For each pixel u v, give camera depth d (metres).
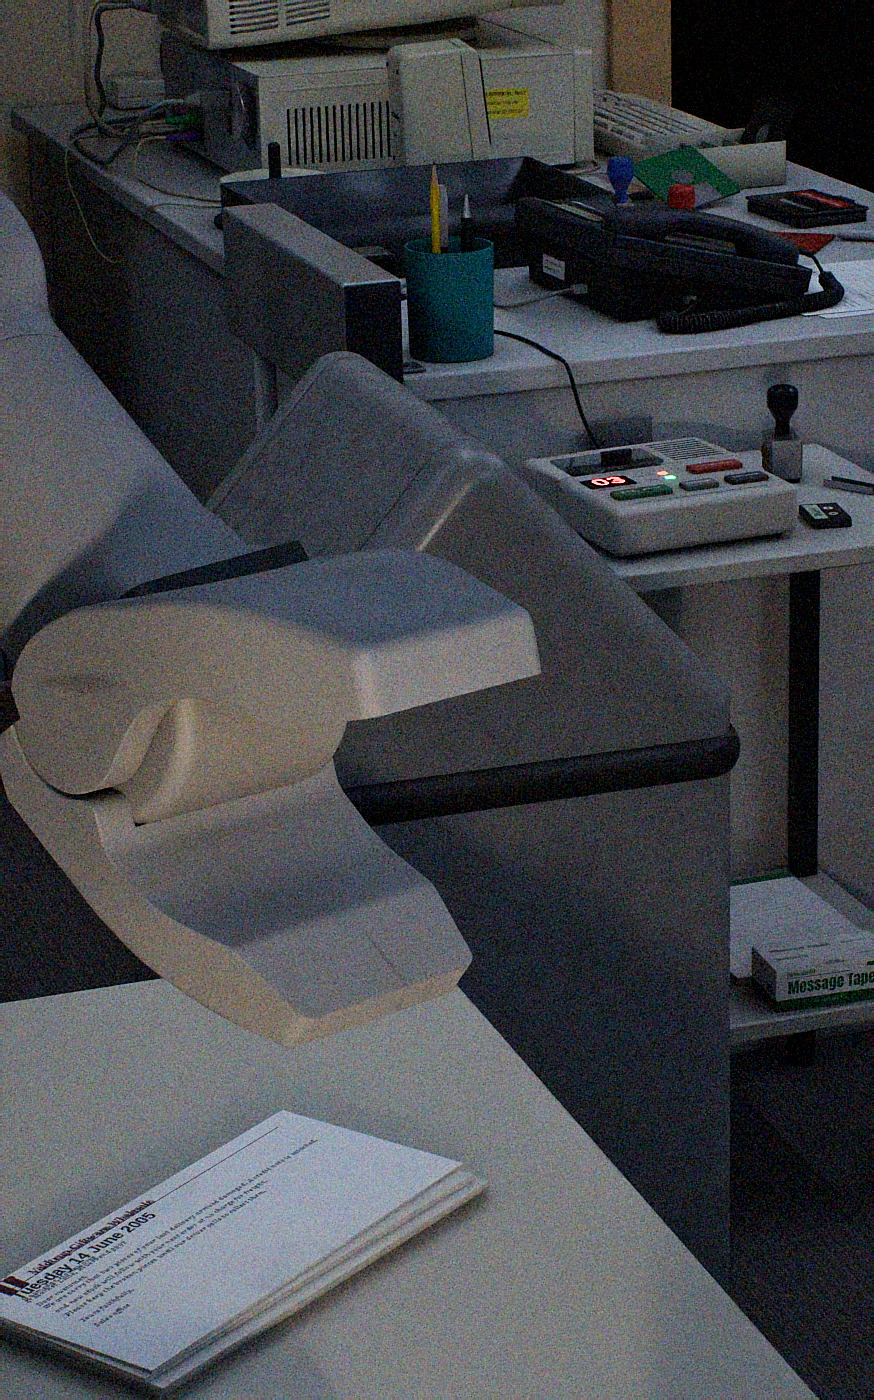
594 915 2.378
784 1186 3.071
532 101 3.909
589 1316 1.375
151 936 0.850
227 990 0.841
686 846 2.384
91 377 0.909
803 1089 3.260
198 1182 1.470
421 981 0.857
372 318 2.951
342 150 3.860
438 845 2.323
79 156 4.136
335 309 2.964
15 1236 1.454
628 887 2.380
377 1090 1.581
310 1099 1.573
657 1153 2.454
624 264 3.154
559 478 2.875
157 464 0.893
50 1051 1.631
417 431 2.324
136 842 0.862
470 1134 1.535
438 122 3.727
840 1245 2.963
